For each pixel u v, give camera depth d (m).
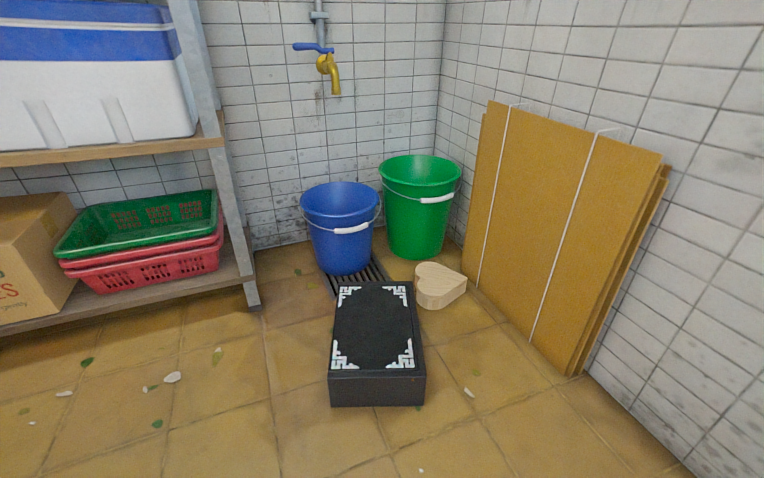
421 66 1.145
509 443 0.695
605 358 0.779
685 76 0.549
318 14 0.937
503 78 0.908
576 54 0.706
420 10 1.059
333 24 0.994
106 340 0.912
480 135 0.940
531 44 0.804
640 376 0.711
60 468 0.664
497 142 0.873
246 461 0.666
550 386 0.802
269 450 0.682
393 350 0.762
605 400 0.775
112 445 0.694
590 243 0.684
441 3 1.071
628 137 0.641
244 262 0.909
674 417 0.667
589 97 0.697
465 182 1.162
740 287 0.537
